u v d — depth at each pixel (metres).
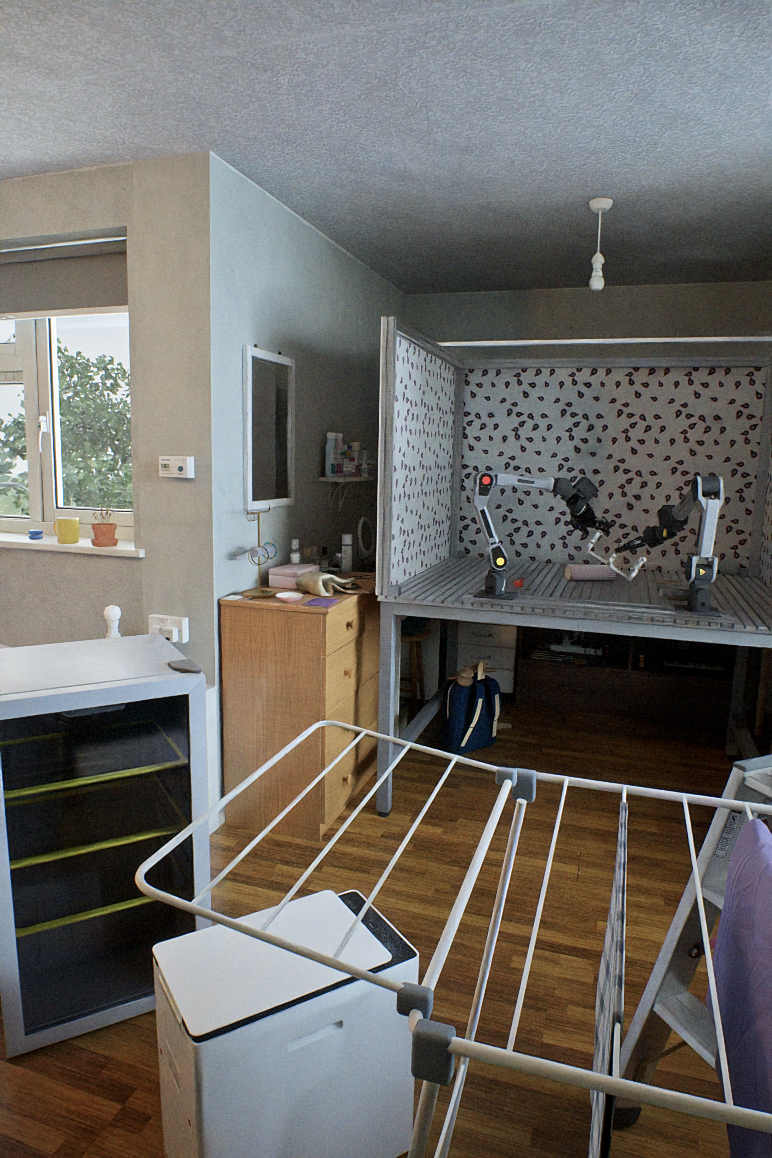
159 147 2.313
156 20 1.612
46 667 1.722
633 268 3.645
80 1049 1.643
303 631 2.494
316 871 2.411
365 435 3.905
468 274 3.869
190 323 2.441
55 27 1.638
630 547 2.696
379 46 1.710
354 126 2.144
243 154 2.362
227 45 1.715
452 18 1.589
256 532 2.829
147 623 2.670
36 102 2.006
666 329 3.979
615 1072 0.541
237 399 2.621
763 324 3.827
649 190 2.585
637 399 3.367
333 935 1.372
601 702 3.941
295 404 3.073
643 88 1.868
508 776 1.052
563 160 2.350
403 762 3.303
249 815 2.673
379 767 2.766
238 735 2.637
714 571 2.339
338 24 1.622
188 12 1.582
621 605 2.501
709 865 1.444
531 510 3.592
